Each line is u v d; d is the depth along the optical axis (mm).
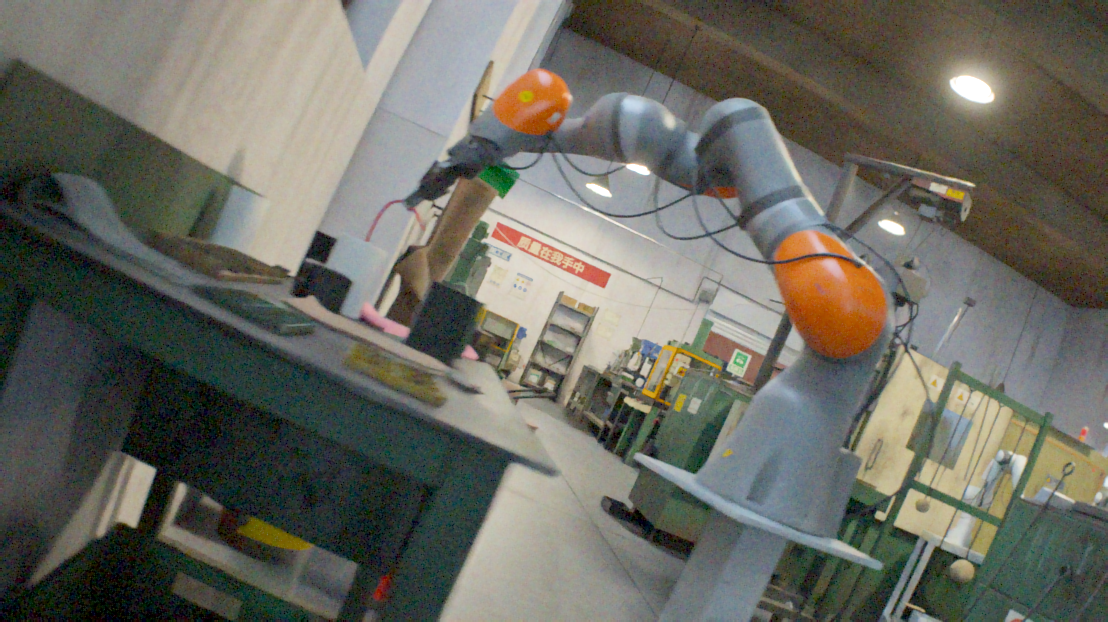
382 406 706
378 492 1228
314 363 668
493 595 3037
